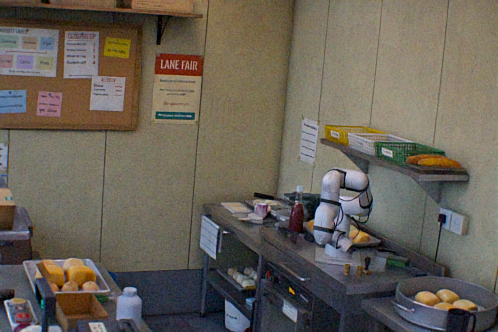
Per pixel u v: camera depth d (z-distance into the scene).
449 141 3.547
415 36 3.781
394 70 3.953
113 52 4.556
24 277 2.870
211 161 4.963
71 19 4.429
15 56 4.334
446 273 3.561
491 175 3.280
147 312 5.006
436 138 3.637
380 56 4.069
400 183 3.911
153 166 4.819
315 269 3.523
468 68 3.414
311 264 3.558
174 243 4.981
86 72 4.518
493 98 3.264
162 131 4.794
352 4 4.317
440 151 3.547
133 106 4.667
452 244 3.524
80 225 4.711
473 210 3.390
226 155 4.995
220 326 4.947
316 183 4.707
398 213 3.926
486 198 3.310
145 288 4.966
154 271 4.966
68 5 4.172
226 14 4.795
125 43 4.572
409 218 3.838
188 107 4.825
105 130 4.651
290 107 5.018
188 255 5.039
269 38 4.942
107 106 4.610
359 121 4.264
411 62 3.816
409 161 3.409
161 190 4.872
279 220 4.708
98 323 2.186
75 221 4.694
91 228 4.743
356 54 4.287
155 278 4.979
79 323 2.175
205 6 4.732
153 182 4.841
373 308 3.194
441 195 3.603
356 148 3.838
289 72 5.029
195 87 4.815
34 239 4.615
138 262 4.911
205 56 4.800
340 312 3.350
